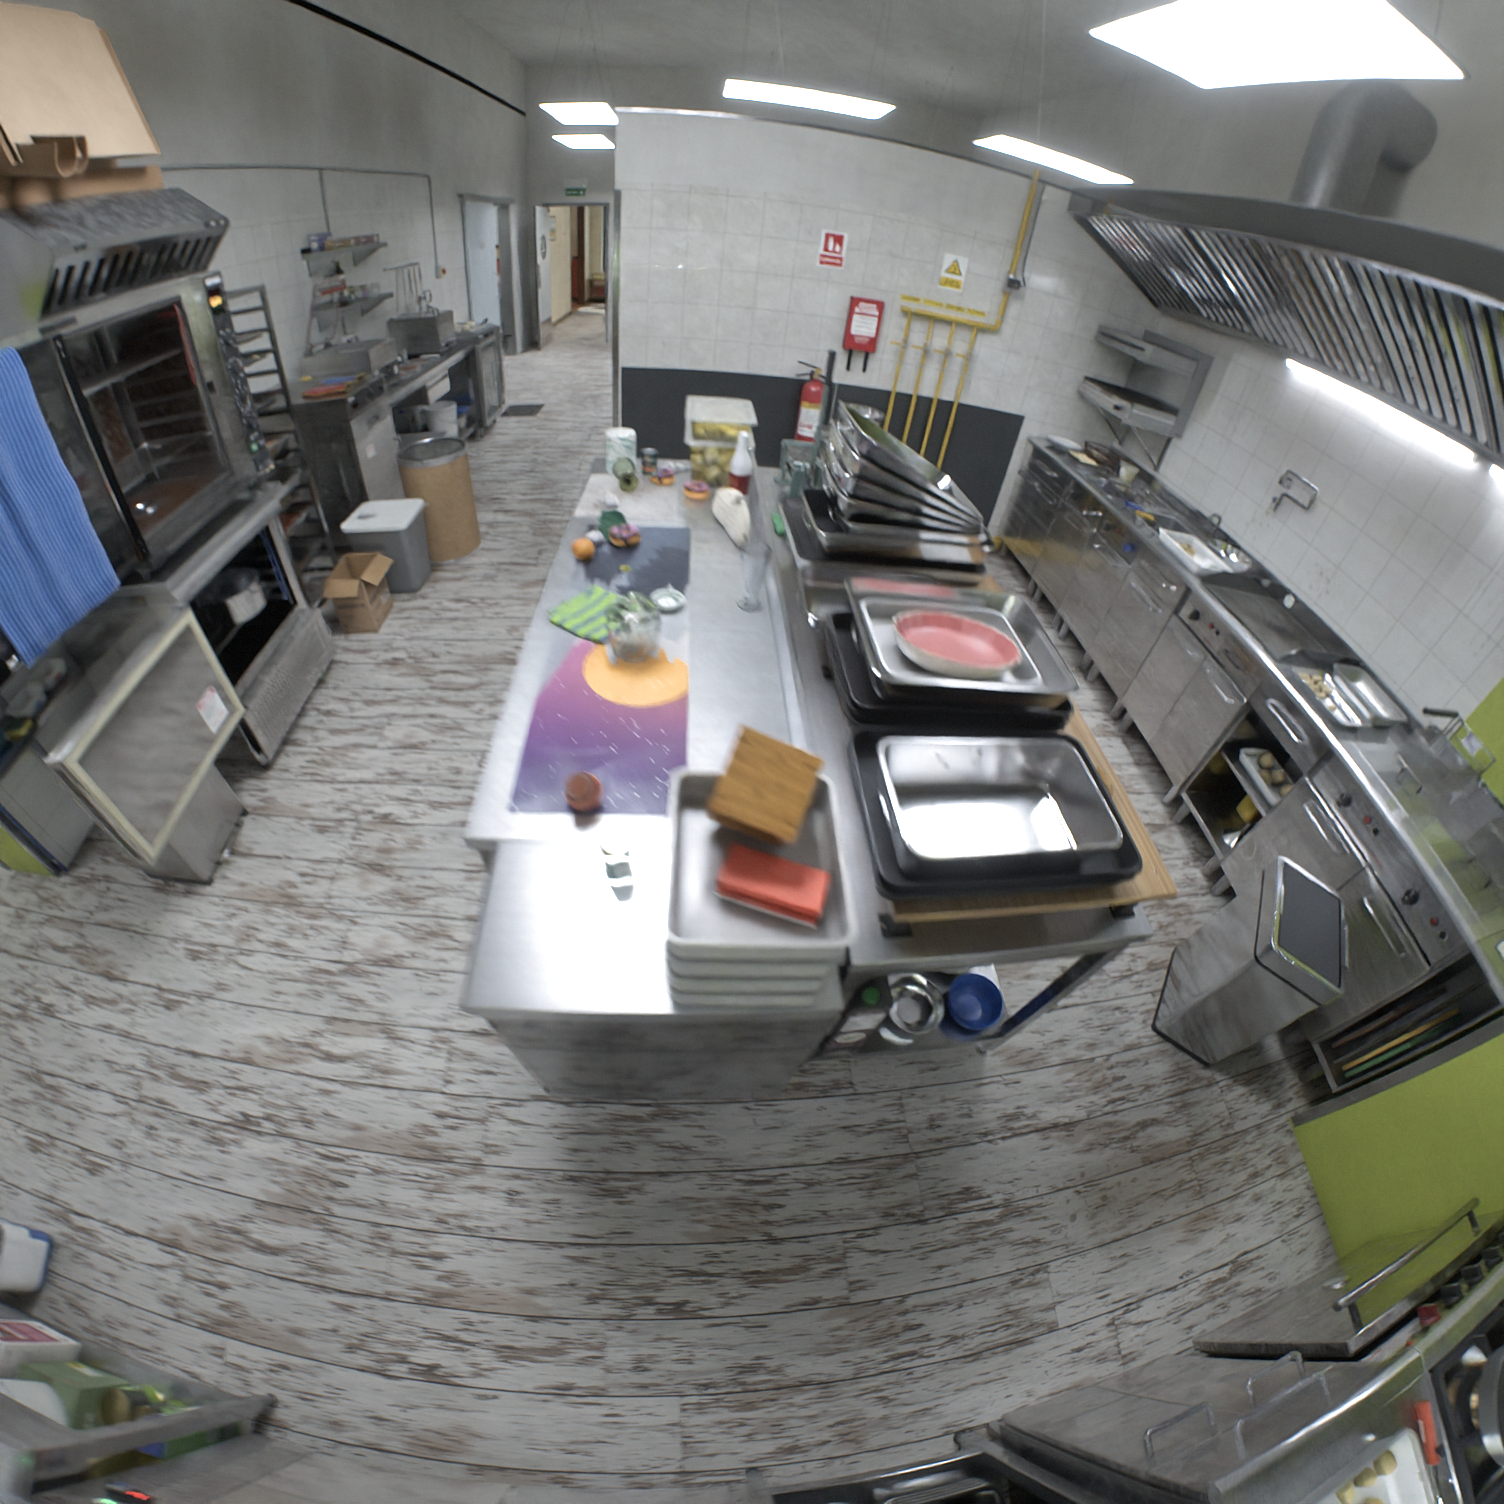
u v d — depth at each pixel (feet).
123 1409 1.824
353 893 6.051
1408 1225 3.166
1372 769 4.890
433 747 7.691
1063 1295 3.911
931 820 3.400
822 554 5.254
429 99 11.537
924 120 20.194
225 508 6.013
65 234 2.536
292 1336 3.047
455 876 6.407
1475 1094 2.954
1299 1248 3.919
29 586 3.227
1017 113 17.190
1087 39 9.511
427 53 10.531
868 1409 3.301
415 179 12.292
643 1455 2.955
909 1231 4.362
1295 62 2.941
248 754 6.692
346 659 8.762
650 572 5.969
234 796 6.240
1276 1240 4.021
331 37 6.975
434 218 14.035
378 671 8.634
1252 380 7.654
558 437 16.381
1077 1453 2.121
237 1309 3.052
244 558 6.902
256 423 5.846
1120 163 12.702
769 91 9.720
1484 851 3.902
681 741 4.375
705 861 2.944
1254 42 2.968
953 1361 3.565
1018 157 17.866
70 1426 1.492
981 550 5.281
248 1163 3.923
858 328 9.875
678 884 2.830
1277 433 7.363
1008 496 12.657
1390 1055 4.222
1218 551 7.908
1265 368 7.333
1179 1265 3.993
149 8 3.275
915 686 3.589
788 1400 3.344
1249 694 6.557
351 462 9.369
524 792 3.902
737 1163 4.716
